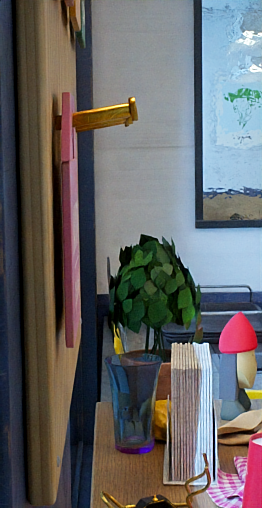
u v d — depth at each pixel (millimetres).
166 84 2971
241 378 1621
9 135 485
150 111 2979
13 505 475
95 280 2893
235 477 1339
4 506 469
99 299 3032
